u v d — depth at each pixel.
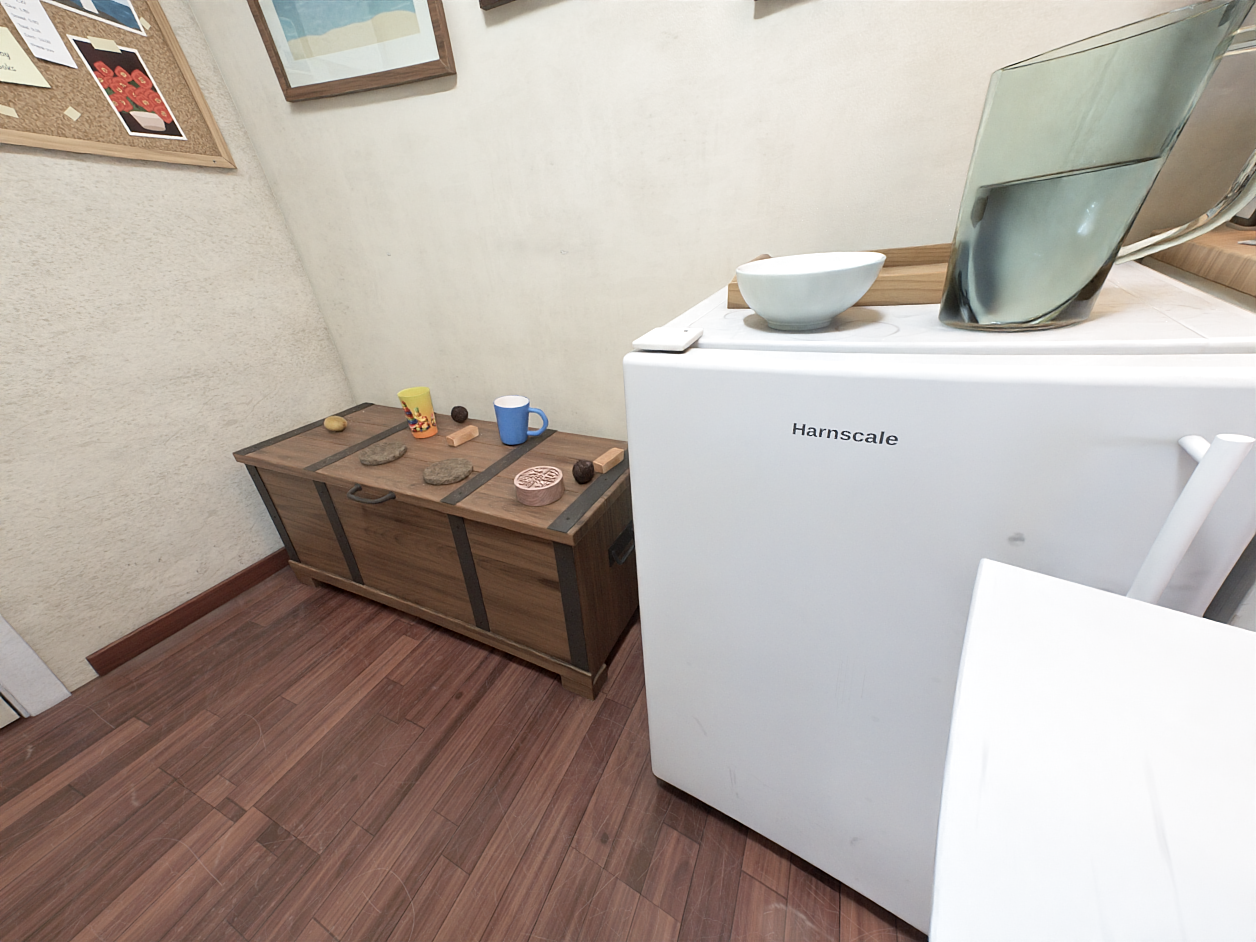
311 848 0.940
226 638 1.411
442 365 1.497
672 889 0.831
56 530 1.251
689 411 0.562
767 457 0.542
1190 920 0.197
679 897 0.823
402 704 1.156
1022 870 0.204
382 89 1.189
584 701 1.111
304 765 1.068
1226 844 0.215
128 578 1.363
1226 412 0.383
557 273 1.174
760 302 0.563
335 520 1.314
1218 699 0.261
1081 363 0.412
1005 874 0.203
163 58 1.303
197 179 1.366
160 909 0.913
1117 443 0.411
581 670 1.080
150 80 1.285
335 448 1.348
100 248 1.242
